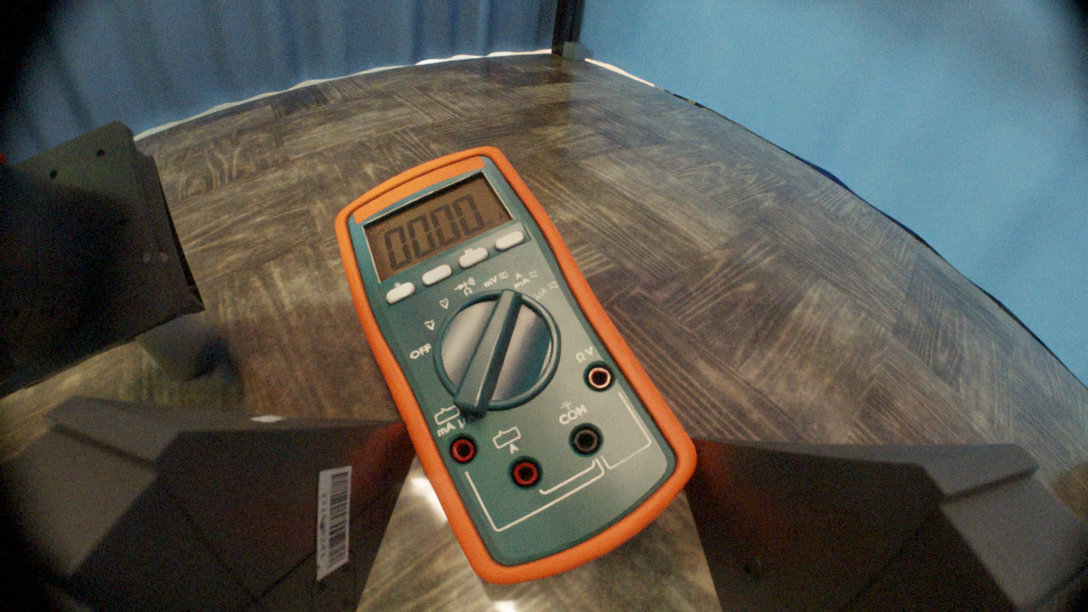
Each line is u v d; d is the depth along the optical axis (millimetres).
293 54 503
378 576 131
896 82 398
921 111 380
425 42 645
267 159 349
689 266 302
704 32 589
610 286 273
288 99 487
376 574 132
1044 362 299
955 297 355
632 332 246
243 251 249
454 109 478
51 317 59
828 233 389
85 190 75
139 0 285
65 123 296
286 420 62
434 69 623
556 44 791
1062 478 183
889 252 393
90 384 148
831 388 233
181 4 332
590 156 416
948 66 326
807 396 226
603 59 795
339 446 68
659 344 242
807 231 382
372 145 384
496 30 725
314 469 58
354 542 71
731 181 432
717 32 575
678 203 370
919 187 431
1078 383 282
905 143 416
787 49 493
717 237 339
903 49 372
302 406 178
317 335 210
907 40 361
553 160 397
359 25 539
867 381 242
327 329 214
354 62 575
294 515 51
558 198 344
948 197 402
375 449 86
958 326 313
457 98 511
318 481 59
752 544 68
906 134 409
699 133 537
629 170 405
